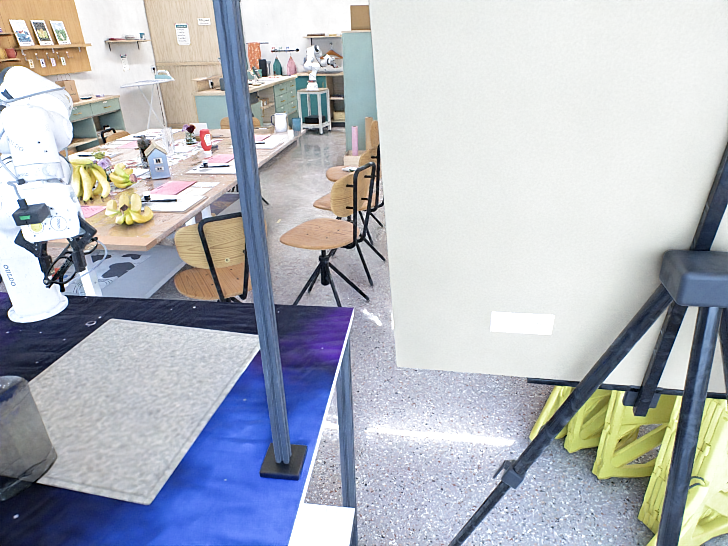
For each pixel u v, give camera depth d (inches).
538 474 70.43
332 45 331.72
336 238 100.67
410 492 68.21
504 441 76.22
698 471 54.10
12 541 25.38
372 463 72.95
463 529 39.98
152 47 305.81
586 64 20.73
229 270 94.71
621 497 66.66
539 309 28.81
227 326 43.67
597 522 63.39
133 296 99.83
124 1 277.25
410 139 24.20
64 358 39.59
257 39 337.09
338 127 333.70
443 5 20.47
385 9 20.99
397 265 28.94
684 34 19.42
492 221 25.99
